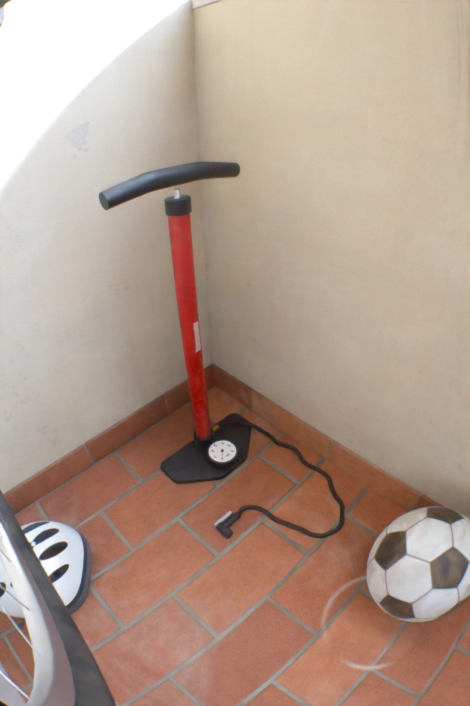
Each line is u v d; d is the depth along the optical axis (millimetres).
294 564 644
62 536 579
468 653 421
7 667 399
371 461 746
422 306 513
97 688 164
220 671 466
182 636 522
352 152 472
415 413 608
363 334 622
